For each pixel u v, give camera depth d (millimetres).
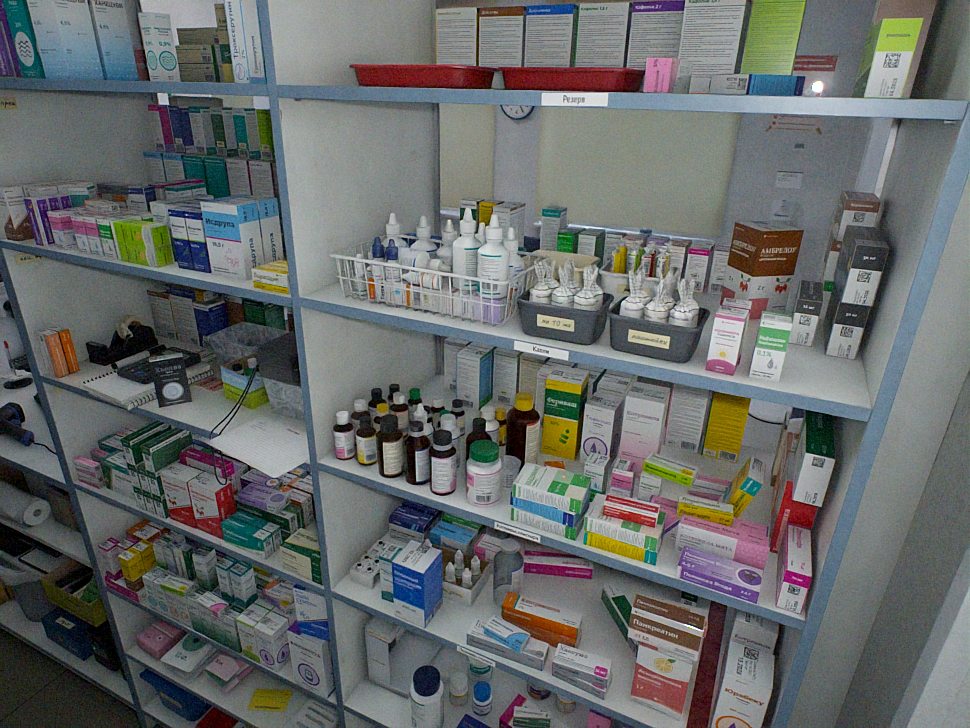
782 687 842
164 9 4028
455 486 1001
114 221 1112
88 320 1465
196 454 1374
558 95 673
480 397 1251
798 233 856
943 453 888
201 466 1350
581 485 905
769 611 789
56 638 2030
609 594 1154
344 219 1015
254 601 1465
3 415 1723
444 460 964
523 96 690
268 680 1674
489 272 829
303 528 1339
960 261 815
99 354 1436
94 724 1899
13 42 1121
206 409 1261
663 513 887
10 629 2099
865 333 793
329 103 930
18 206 1246
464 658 1442
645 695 974
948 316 843
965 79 557
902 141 829
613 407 1033
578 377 1063
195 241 1060
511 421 1022
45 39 1021
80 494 1533
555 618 1074
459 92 721
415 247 971
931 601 810
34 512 1835
